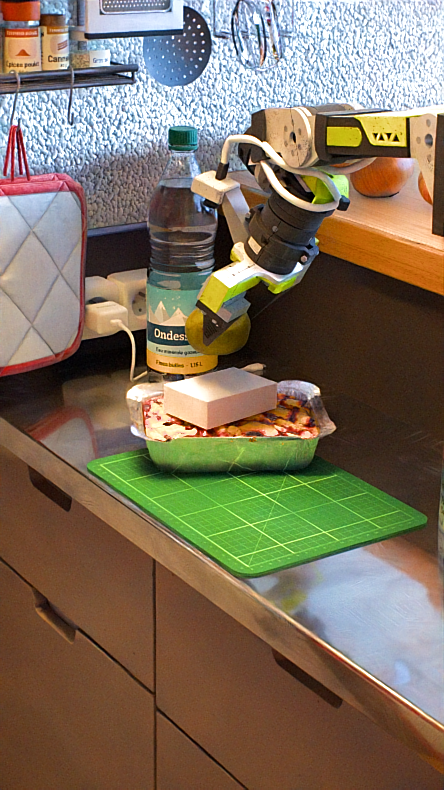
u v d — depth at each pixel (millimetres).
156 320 1656
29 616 1730
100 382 1753
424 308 1576
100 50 1676
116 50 1757
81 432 1602
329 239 1672
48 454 1559
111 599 1533
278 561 1309
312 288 1742
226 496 1440
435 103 2057
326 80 1941
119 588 1513
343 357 1715
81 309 1735
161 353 1664
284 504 1424
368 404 1691
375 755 1175
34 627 1723
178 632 1421
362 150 1263
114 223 1826
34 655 1738
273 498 1437
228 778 1389
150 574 1448
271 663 1285
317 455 1548
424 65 2026
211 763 1412
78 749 1678
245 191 1798
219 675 1367
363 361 1684
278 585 1272
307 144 1336
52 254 1667
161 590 1435
